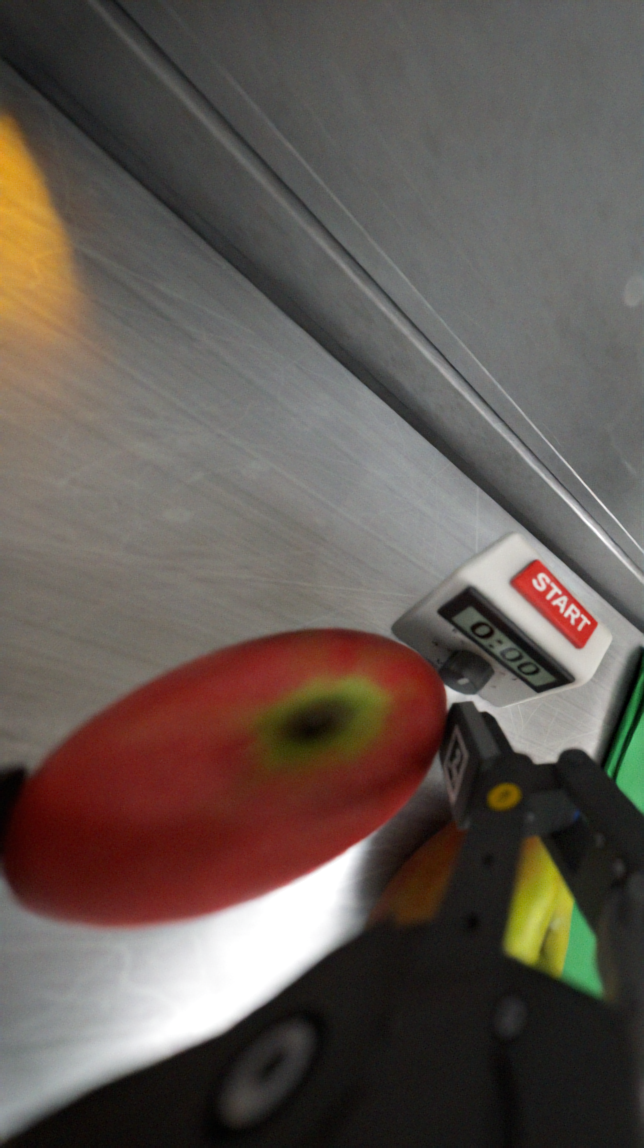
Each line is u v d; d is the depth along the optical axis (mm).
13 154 88
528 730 160
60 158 95
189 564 92
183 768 51
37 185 90
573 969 140
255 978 81
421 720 82
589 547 211
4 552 72
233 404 109
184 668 61
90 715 74
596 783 80
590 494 183
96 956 67
